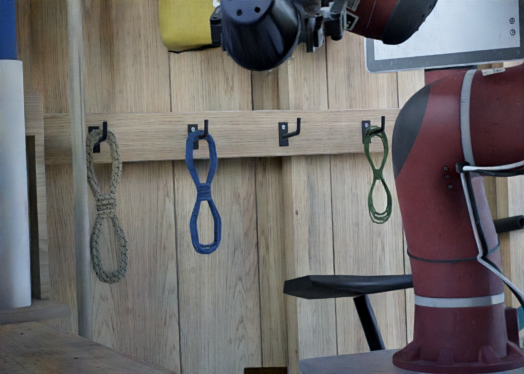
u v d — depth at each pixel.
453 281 1.546
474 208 1.486
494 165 1.464
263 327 2.397
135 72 2.263
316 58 2.470
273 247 2.411
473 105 1.449
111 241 2.233
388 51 1.622
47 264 2.041
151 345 2.271
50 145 2.106
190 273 2.316
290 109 2.382
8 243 1.924
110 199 2.096
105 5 2.233
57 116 2.113
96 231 2.085
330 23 1.043
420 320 1.585
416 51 1.603
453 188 1.523
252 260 2.386
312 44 1.008
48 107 2.174
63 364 1.420
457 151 1.467
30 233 2.105
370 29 1.267
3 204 1.922
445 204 1.537
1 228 1.921
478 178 1.575
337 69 2.496
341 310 2.493
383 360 1.649
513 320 1.586
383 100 2.555
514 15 1.540
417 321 1.594
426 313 1.573
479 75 1.474
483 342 1.543
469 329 1.541
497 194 2.705
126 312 2.246
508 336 1.582
